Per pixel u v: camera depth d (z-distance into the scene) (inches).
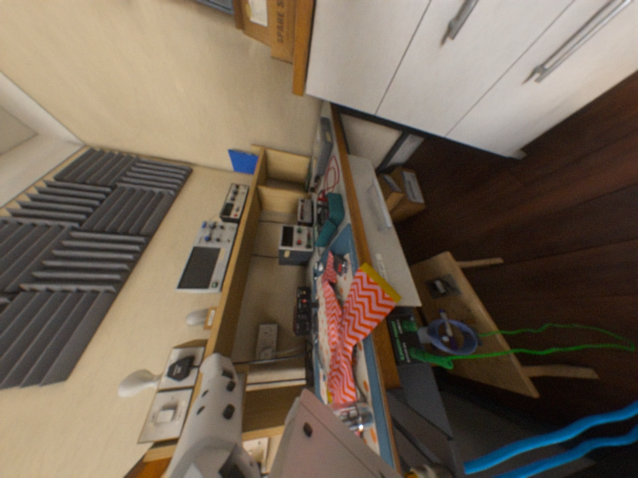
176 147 37.07
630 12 9.85
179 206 34.27
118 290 24.23
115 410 18.86
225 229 23.72
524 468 5.40
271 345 24.54
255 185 29.55
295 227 25.76
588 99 13.95
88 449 17.15
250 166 39.21
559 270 16.73
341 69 12.02
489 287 22.24
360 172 16.27
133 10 20.23
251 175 44.47
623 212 13.80
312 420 2.55
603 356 14.12
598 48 11.21
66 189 29.77
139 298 24.70
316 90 13.15
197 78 26.18
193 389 14.76
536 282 18.17
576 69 12.18
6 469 15.53
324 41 10.76
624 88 14.19
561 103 14.20
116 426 18.31
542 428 13.31
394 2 9.43
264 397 19.72
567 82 12.88
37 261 22.81
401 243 39.72
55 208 27.29
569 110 14.71
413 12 9.76
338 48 11.06
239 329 25.84
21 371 17.93
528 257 18.93
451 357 7.19
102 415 18.46
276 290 30.37
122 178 32.64
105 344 21.36
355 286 9.84
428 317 22.17
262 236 35.54
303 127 33.37
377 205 14.15
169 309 24.92
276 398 19.46
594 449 11.12
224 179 41.28
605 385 13.93
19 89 27.02
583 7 9.67
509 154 18.85
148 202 32.15
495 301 21.58
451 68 12.05
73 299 21.93
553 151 17.76
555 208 17.31
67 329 20.35
